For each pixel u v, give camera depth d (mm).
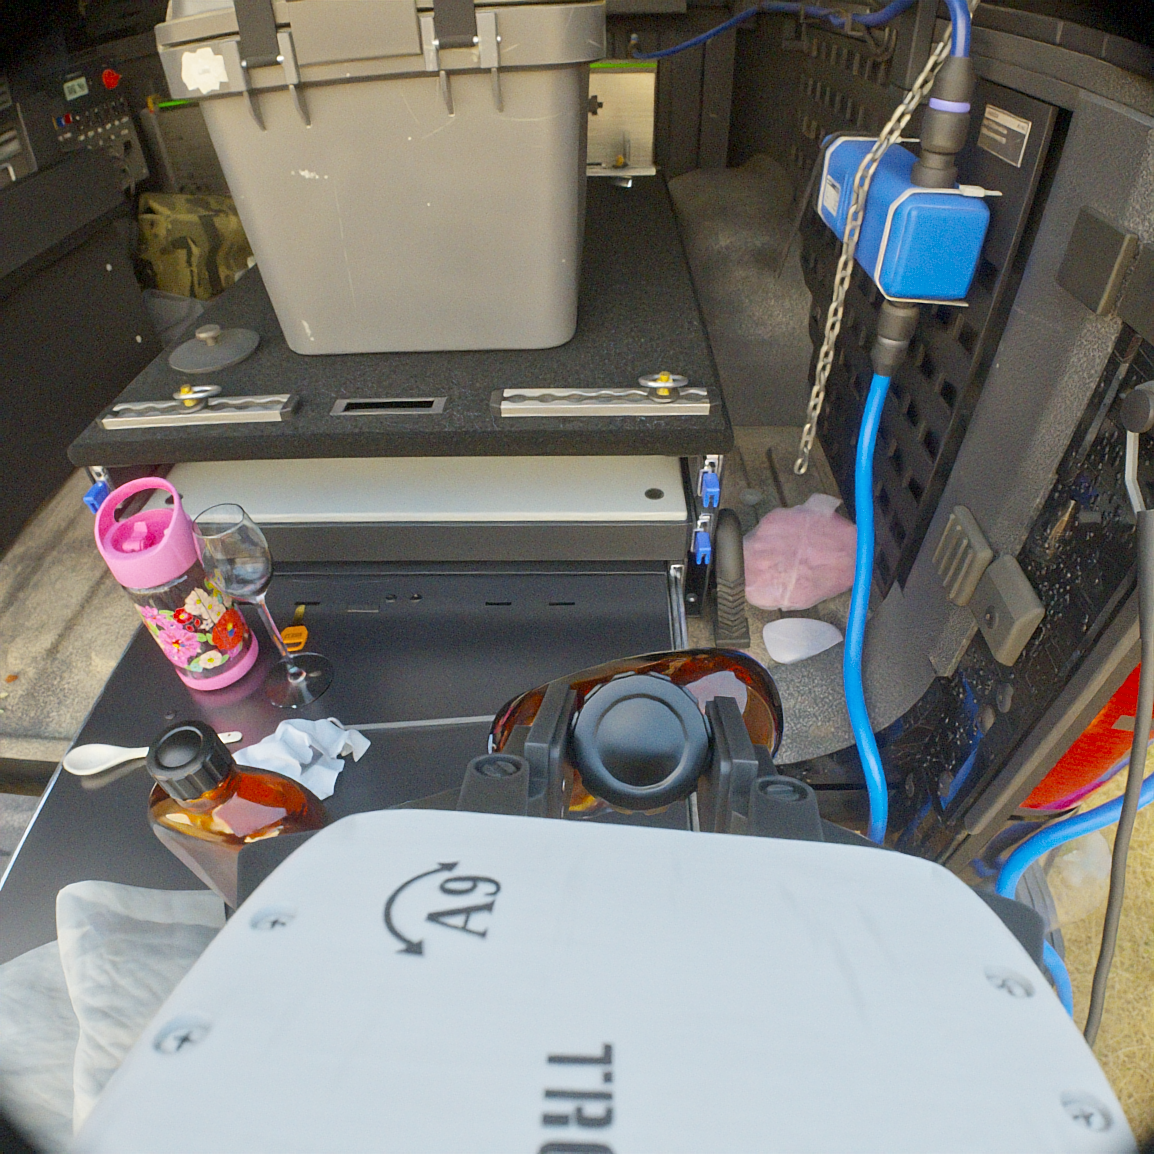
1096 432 334
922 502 604
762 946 71
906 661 551
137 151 1415
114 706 558
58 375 931
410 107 501
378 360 665
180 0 435
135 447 573
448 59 461
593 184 1129
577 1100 50
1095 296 306
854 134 589
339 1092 51
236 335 697
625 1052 56
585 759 149
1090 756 394
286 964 66
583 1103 50
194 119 1480
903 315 530
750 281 957
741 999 63
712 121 1641
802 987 65
